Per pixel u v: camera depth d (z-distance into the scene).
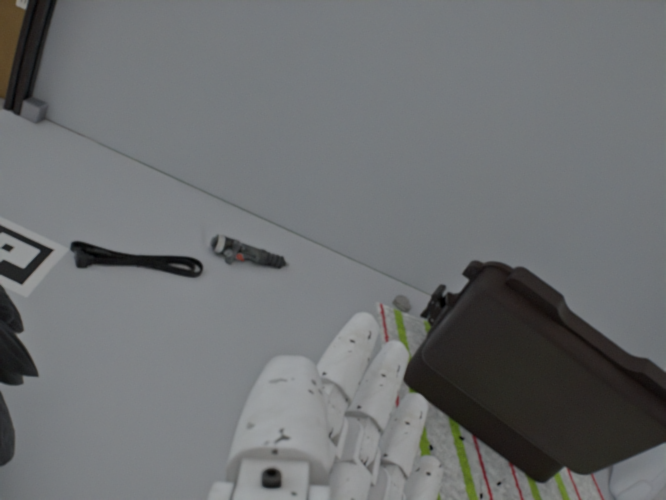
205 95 0.718
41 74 0.702
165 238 0.650
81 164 0.688
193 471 0.412
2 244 0.500
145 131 0.746
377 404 0.157
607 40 0.659
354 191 0.785
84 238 0.574
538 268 0.842
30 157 0.642
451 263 0.842
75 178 0.656
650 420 0.408
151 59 0.693
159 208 0.697
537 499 0.572
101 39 0.679
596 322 0.894
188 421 0.450
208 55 0.690
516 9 0.647
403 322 0.754
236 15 0.663
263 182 0.782
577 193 0.774
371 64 0.692
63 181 0.638
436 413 0.620
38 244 0.528
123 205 0.662
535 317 0.432
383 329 0.714
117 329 0.494
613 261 0.831
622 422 0.430
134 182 0.718
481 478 0.554
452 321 0.491
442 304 0.723
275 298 0.662
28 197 0.579
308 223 0.814
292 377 0.081
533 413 0.500
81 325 0.475
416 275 0.855
